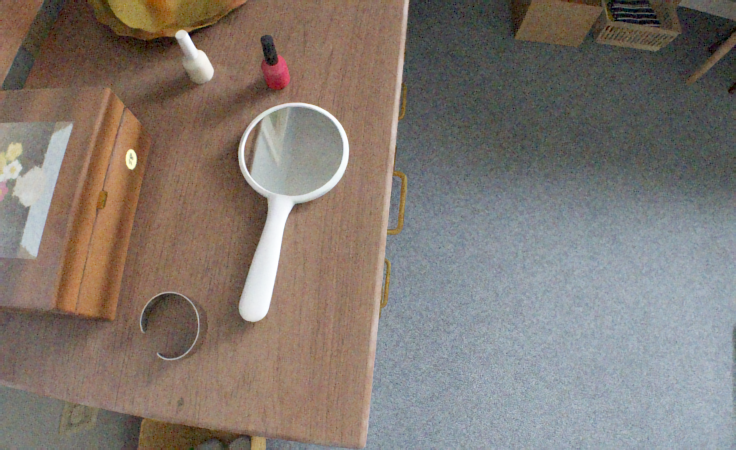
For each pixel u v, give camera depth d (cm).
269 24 49.3
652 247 126.4
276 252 39.6
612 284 122.7
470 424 110.8
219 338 38.1
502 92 143.2
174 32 46.4
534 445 109.0
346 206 42.2
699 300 121.2
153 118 45.2
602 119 140.5
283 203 41.0
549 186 132.4
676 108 142.7
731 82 147.5
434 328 118.6
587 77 145.9
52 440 66.0
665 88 145.3
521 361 115.9
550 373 114.9
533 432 110.1
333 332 38.4
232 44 48.4
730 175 134.7
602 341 117.6
